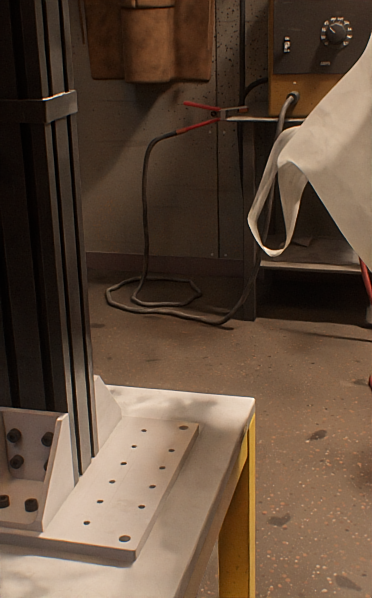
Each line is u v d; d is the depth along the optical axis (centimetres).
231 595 92.6
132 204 275.7
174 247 276.8
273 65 214.8
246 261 232.4
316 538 143.7
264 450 171.7
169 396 88.6
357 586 132.2
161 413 85.1
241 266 272.5
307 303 250.3
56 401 68.5
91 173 275.9
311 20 208.9
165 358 215.8
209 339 226.7
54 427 68.7
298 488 158.4
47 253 64.3
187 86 258.2
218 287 265.8
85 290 70.7
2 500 67.2
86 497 69.5
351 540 143.2
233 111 257.0
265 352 217.6
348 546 141.7
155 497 69.2
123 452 76.1
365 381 200.2
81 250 69.3
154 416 84.5
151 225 276.4
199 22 250.1
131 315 245.0
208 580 134.5
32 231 64.8
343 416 184.3
